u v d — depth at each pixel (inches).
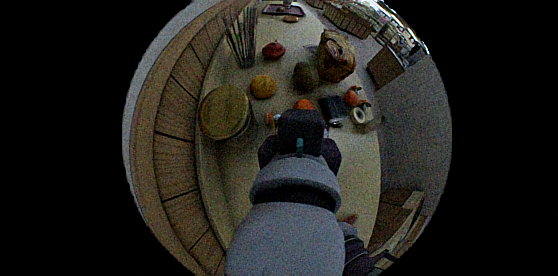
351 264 3.43
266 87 10.51
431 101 16.01
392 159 53.02
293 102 11.99
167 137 3.70
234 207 9.21
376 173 12.16
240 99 5.54
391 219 21.46
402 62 35.34
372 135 13.01
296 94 12.23
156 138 2.73
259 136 10.87
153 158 2.35
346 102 12.69
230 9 7.03
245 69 11.99
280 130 2.11
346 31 80.94
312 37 15.31
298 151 2.11
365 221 10.68
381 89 55.99
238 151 10.33
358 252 4.43
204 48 6.16
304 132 2.04
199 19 2.61
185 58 4.08
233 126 5.26
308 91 12.53
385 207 32.32
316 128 1.98
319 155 2.24
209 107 5.23
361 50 76.51
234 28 6.72
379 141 56.39
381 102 59.23
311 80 10.25
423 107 23.73
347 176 11.44
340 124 11.49
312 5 92.86
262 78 10.47
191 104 6.30
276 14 16.67
